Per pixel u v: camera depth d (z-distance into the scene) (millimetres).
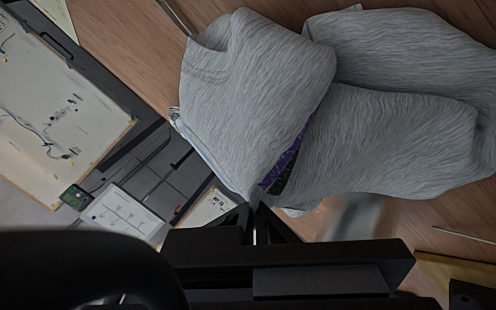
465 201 165
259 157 104
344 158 111
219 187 1541
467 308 201
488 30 94
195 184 2288
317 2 122
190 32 182
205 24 177
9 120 1379
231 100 117
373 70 114
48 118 1408
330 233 180
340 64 118
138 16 216
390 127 106
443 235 206
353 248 64
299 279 60
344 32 102
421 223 211
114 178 1942
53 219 1661
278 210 405
